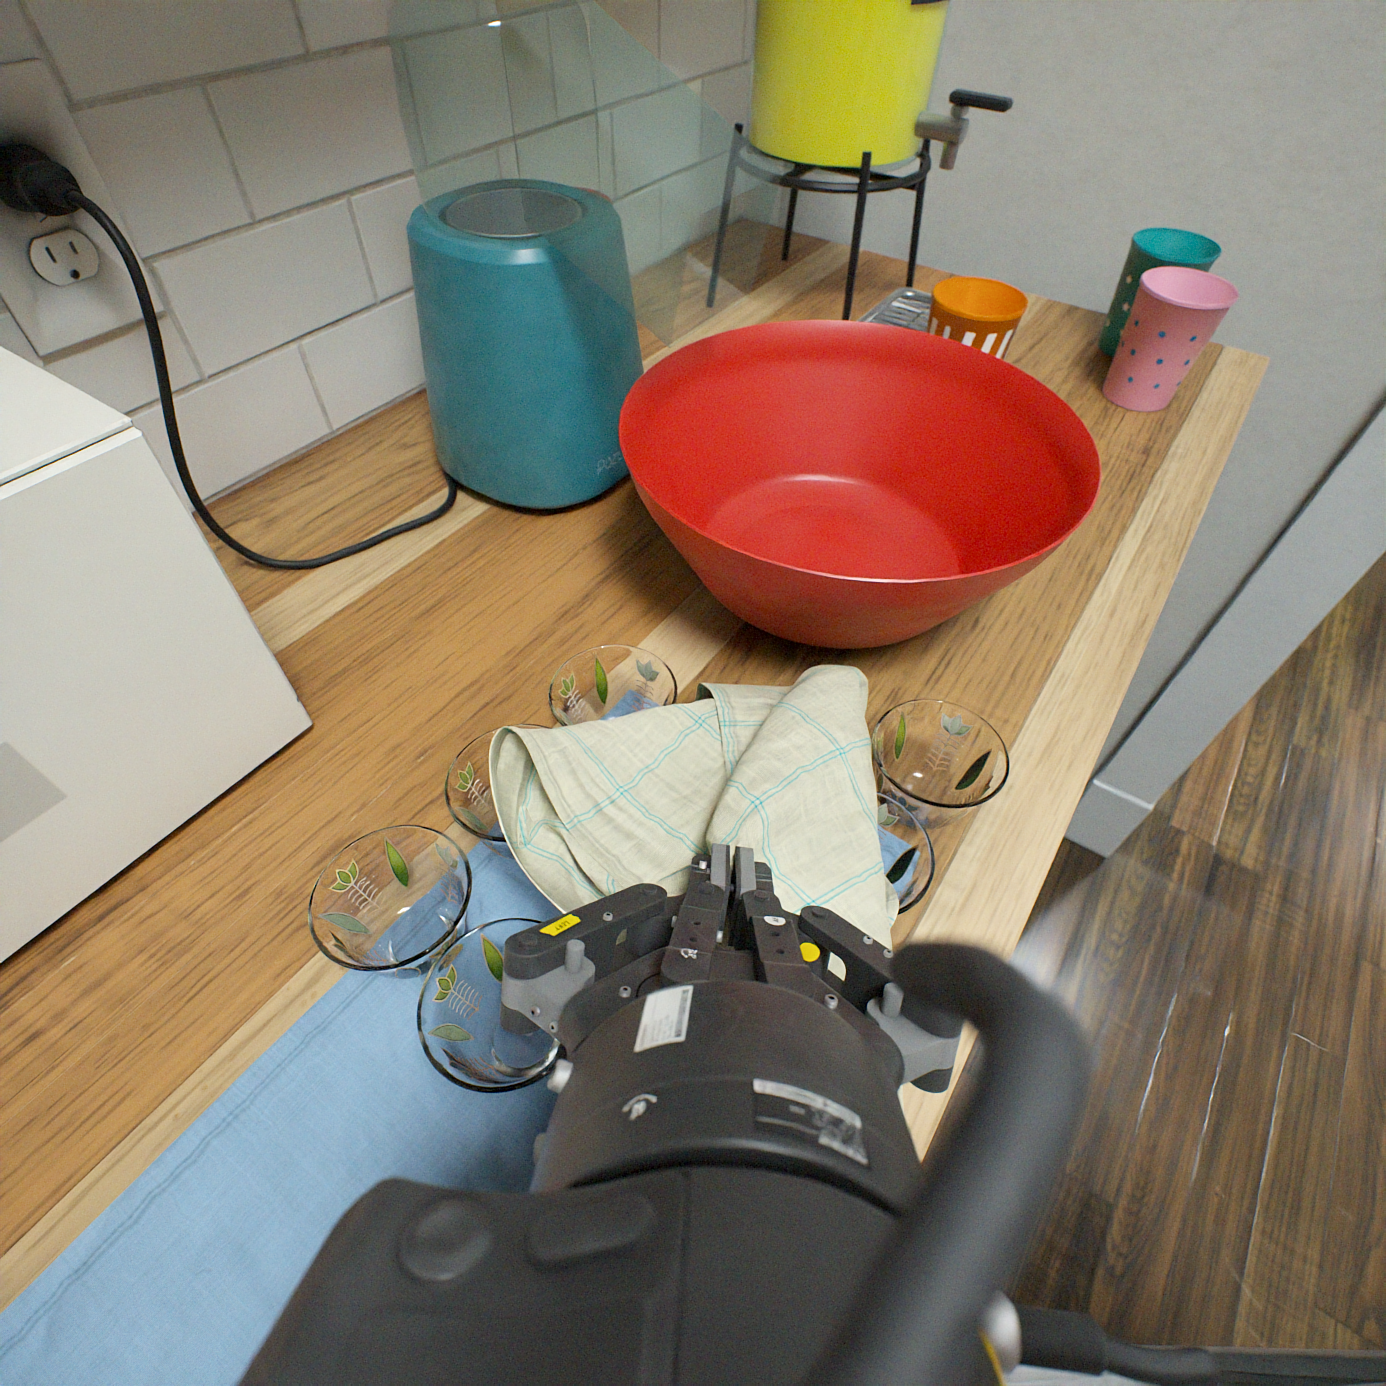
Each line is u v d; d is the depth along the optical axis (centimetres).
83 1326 26.6
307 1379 8.5
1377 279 74.9
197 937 35.7
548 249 44.5
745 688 40.7
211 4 43.7
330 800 40.6
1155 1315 99.4
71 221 42.5
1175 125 76.2
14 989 34.0
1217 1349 79.4
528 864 32.0
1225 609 102.8
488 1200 11.0
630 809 34.1
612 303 49.5
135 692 33.3
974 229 92.0
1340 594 92.5
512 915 36.5
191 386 52.0
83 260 43.7
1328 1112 115.2
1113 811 133.7
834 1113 12.6
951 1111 114.3
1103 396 69.3
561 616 49.8
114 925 36.0
